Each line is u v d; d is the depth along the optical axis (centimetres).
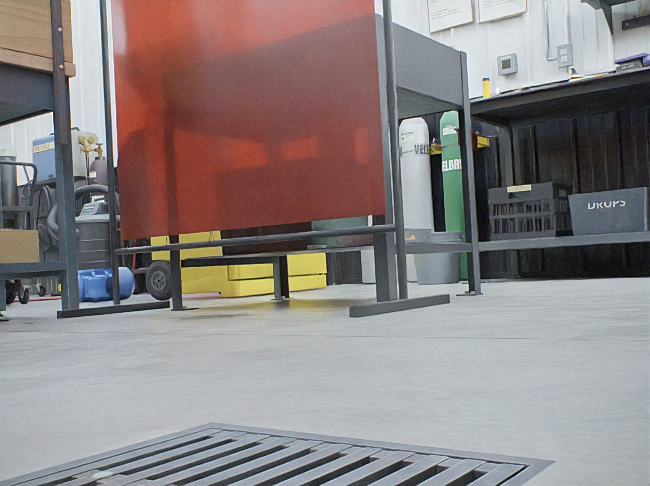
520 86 426.9
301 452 53.0
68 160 266.9
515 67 424.3
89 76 666.0
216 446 57.0
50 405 77.4
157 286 377.1
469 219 261.5
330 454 51.5
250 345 127.8
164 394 80.5
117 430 62.9
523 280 380.7
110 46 648.2
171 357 115.9
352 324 160.6
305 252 266.4
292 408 68.4
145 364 108.6
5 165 429.3
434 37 461.6
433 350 106.5
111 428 63.9
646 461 45.2
